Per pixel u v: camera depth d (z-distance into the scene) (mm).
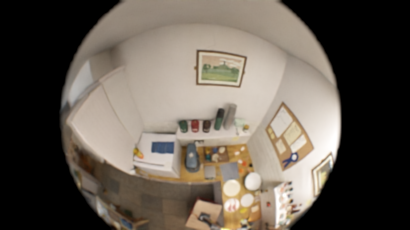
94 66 230
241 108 940
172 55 552
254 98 845
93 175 848
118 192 1016
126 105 677
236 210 664
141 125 975
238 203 735
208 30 423
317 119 228
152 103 849
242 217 551
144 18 157
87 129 187
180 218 991
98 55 218
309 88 288
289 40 156
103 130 347
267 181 740
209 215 633
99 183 782
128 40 360
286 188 378
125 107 663
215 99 855
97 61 241
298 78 398
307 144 317
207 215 634
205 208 724
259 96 825
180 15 231
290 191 310
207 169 1150
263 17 109
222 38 467
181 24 376
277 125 764
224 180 1029
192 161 928
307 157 283
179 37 454
